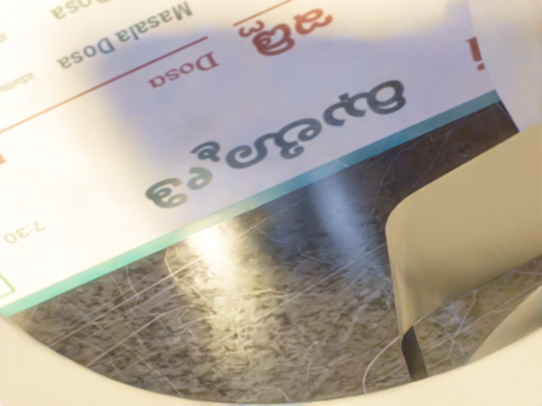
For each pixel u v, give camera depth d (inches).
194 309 11.57
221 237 10.83
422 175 11.02
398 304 3.53
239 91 9.40
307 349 12.76
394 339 13.16
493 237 3.33
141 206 10.11
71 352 11.51
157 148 9.62
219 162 9.98
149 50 8.79
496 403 2.63
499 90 6.67
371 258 11.81
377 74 9.73
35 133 9.08
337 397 13.79
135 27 8.57
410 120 10.30
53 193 9.65
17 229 9.85
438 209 3.53
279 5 8.83
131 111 9.21
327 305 12.22
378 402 2.71
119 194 9.91
